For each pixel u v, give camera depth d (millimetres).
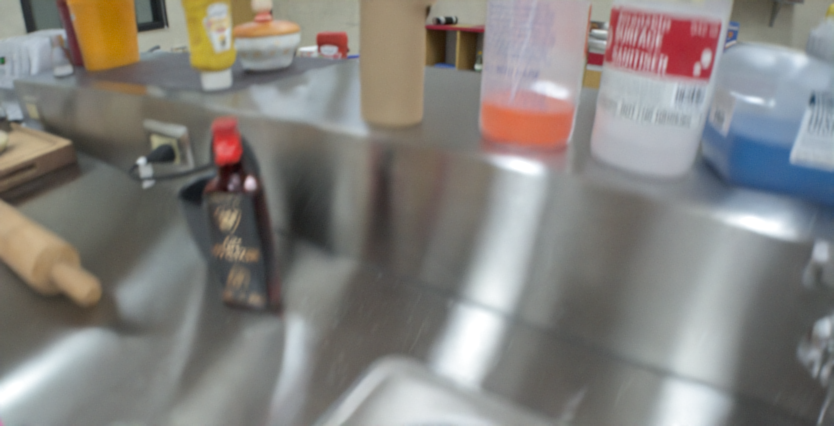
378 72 389
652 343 314
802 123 233
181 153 587
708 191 278
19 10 2571
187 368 346
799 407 253
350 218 457
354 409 308
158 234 541
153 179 529
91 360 351
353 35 4325
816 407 244
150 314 406
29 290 439
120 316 403
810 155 239
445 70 670
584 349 348
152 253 502
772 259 237
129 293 435
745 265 249
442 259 408
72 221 581
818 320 227
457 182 364
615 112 297
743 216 244
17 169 713
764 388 267
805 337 233
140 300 425
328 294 429
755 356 264
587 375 323
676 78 257
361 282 445
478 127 405
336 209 463
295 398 320
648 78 268
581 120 428
